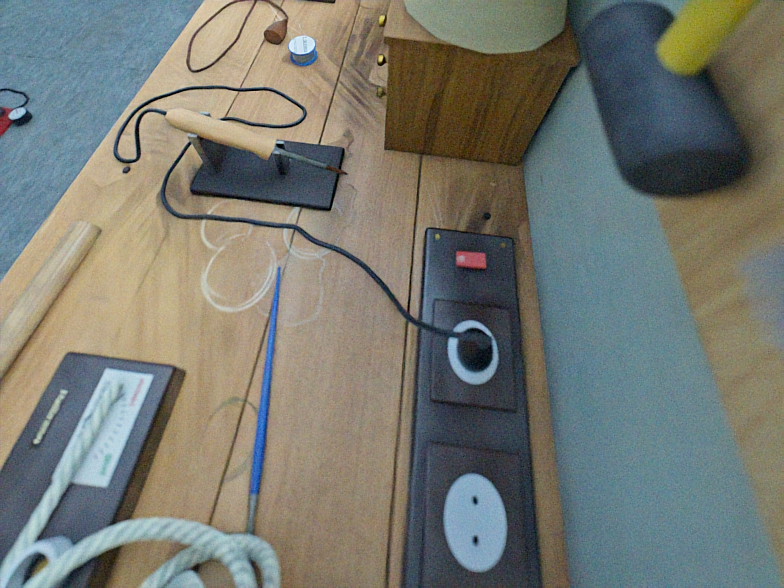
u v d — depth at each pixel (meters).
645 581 0.249
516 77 0.459
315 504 0.354
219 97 0.647
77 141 1.485
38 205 1.318
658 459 0.250
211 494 0.354
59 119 1.543
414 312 0.460
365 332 0.443
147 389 0.369
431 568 0.307
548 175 0.493
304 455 0.374
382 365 0.424
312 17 0.796
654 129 0.182
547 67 0.442
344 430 0.388
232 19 0.775
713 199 0.209
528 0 0.389
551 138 0.498
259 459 0.364
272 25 0.723
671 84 0.192
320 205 0.526
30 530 0.302
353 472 0.369
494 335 0.414
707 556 0.207
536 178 0.535
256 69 0.693
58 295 0.447
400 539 0.343
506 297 0.447
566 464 0.364
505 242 0.488
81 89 1.645
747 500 0.190
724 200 0.202
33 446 0.339
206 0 0.808
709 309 0.203
